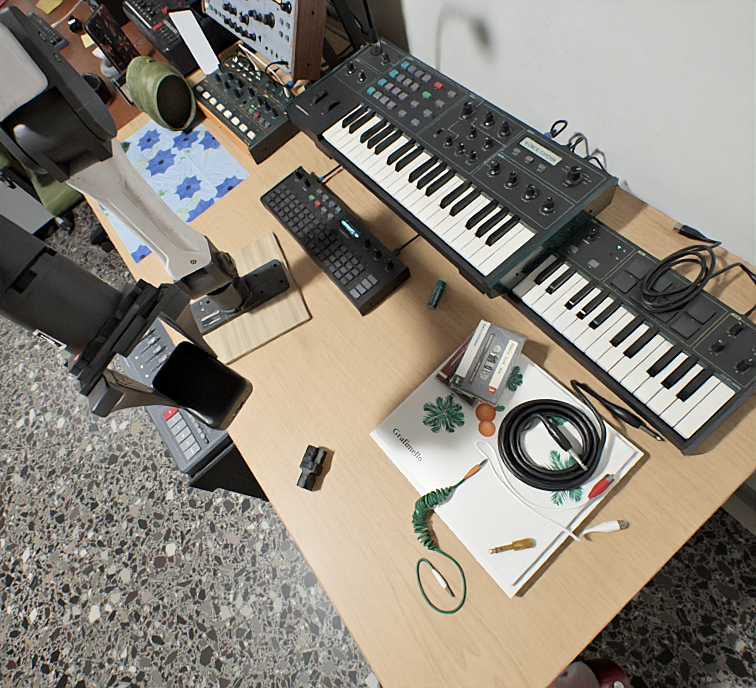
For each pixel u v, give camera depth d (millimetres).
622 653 1085
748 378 544
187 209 954
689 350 572
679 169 689
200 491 1501
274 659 1249
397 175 730
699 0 524
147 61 1017
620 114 708
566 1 656
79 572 1481
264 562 1361
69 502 1597
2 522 1626
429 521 597
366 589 581
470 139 724
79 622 1414
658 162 710
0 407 1851
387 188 723
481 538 546
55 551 1532
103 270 2046
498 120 728
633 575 524
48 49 422
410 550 588
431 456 599
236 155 991
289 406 712
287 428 698
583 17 651
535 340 665
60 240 2203
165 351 1113
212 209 938
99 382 342
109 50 1132
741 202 645
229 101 1011
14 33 395
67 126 448
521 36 761
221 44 1159
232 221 910
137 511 1523
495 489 565
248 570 1362
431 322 716
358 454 656
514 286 670
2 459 1741
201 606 1350
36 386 1853
